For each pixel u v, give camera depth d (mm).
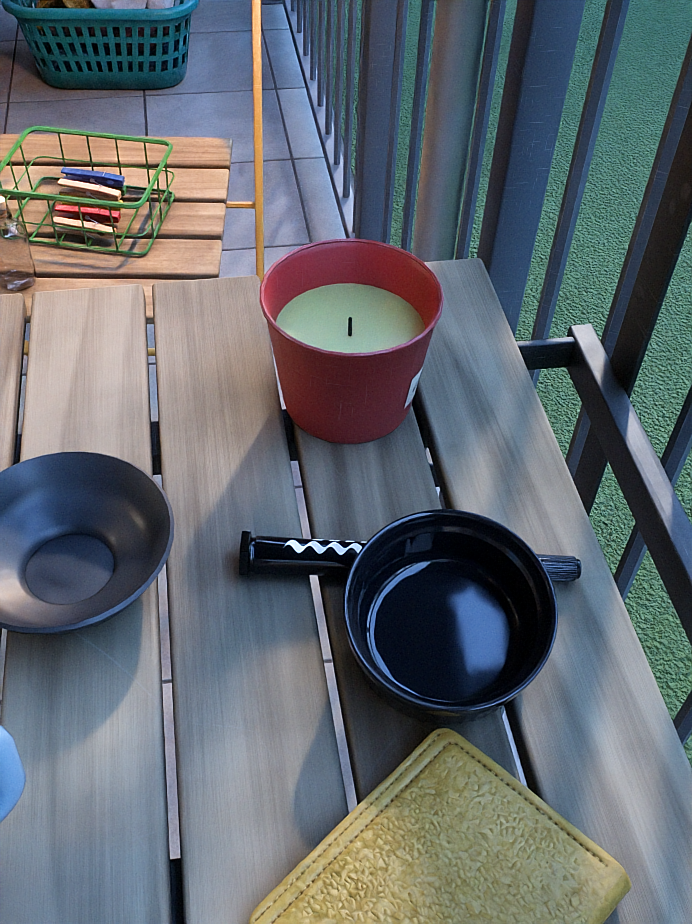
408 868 367
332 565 462
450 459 528
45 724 420
